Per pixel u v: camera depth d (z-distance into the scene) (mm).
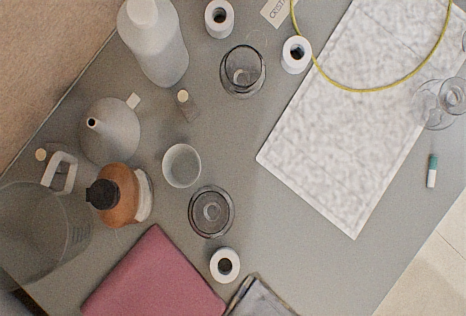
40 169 763
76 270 755
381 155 760
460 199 1660
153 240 741
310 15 775
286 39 773
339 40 769
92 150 741
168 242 745
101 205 540
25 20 553
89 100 768
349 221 755
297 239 758
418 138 766
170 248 745
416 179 763
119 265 741
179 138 766
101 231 758
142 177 696
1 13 509
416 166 764
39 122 757
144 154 764
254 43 773
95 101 766
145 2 556
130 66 771
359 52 768
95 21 699
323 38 774
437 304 1643
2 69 577
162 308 743
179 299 744
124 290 738
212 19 739
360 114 763
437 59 768
